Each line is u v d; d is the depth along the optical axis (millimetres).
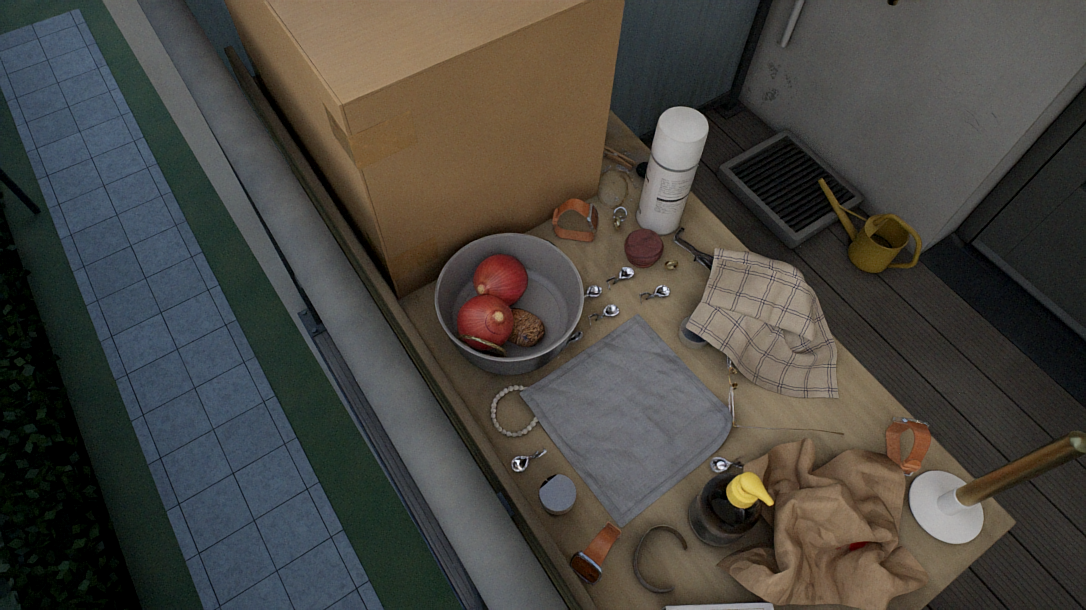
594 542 726
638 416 874
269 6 719
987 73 1616
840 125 2059
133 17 1183
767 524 810
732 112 2336
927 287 1998
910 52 1756
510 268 899
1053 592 1582
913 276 2017
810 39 2001
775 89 2212
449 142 775
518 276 902
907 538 804
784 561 716
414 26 706
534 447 853
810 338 873
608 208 1044
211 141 1453
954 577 783
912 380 1847
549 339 925
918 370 1863
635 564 771
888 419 879
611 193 1059
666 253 1004
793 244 2035
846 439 865
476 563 557
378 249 881
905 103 1838
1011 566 1609
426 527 1632
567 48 772
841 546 779
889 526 744
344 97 653
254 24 860
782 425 873
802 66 2073
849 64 1929
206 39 876
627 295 966
